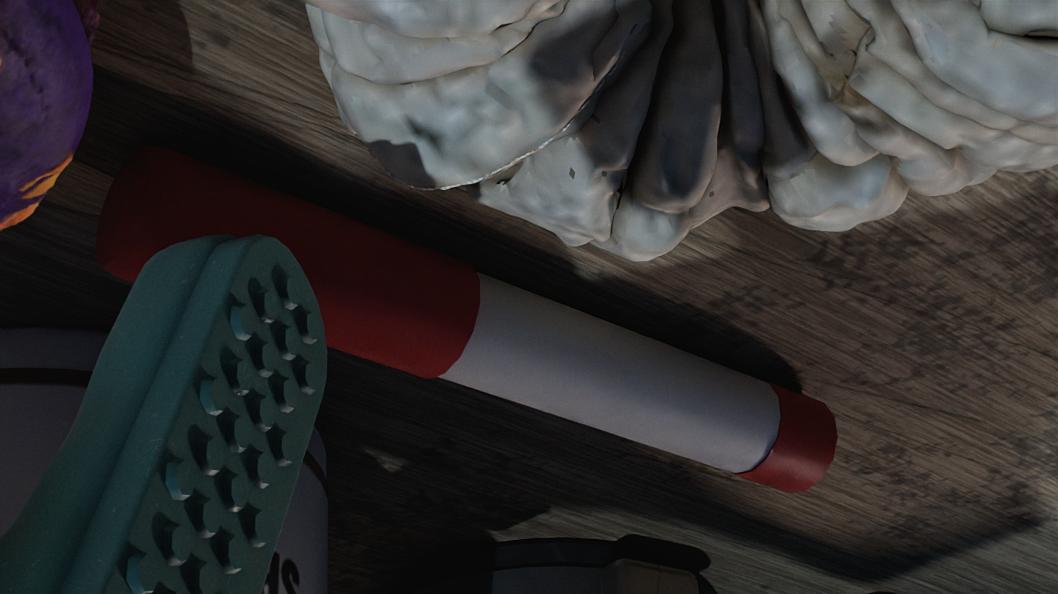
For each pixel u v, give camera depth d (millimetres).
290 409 118
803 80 159
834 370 257
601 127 164
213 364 108
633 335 235
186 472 101
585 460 286
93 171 203
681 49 161
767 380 260
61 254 220
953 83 153
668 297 235
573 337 225
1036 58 150
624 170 169
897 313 241
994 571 342
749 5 161
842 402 267
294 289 122
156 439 100
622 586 302
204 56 183
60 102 154
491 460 285
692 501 304
